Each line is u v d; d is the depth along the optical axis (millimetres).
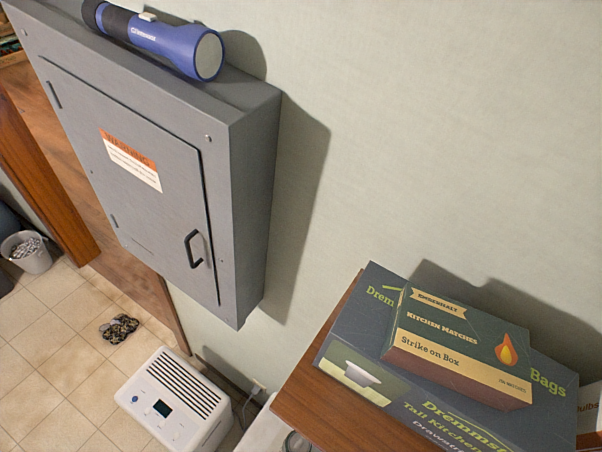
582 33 227
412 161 359
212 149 372
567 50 237
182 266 668
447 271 430
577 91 248
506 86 270
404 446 383
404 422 391
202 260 581
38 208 1639
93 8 386
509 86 269
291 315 785
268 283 745
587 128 258
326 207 481
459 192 351
